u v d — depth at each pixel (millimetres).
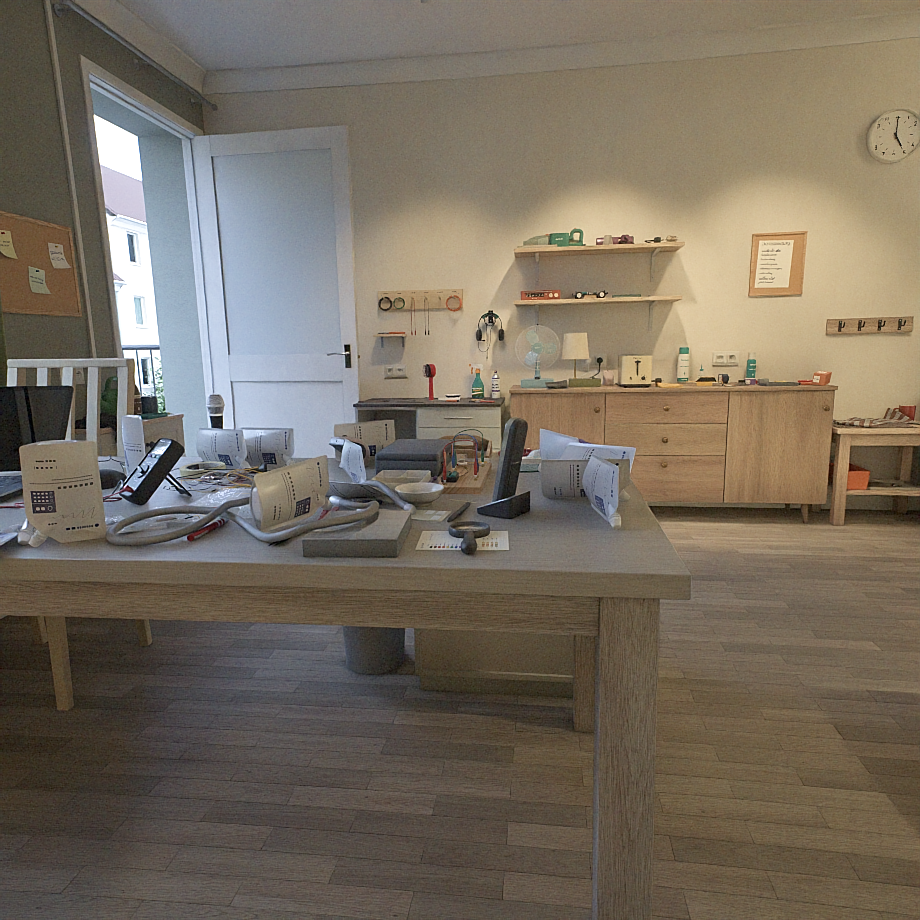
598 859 1053
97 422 2323
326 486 1278
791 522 3916
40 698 2103
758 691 2057
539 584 952
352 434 1853
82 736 1891
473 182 4163
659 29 3733
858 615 2608
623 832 1039
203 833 1505
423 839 1469
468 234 4221
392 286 4341
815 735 1833
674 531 3767
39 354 2937
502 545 1062
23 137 2864
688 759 1731
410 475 1601
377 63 4041
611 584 938
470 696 2047
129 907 1319
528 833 1481
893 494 3770
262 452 1775
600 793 1033
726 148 3946
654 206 4050
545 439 1620
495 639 2020
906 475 4040
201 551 1066
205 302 4415
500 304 4270
